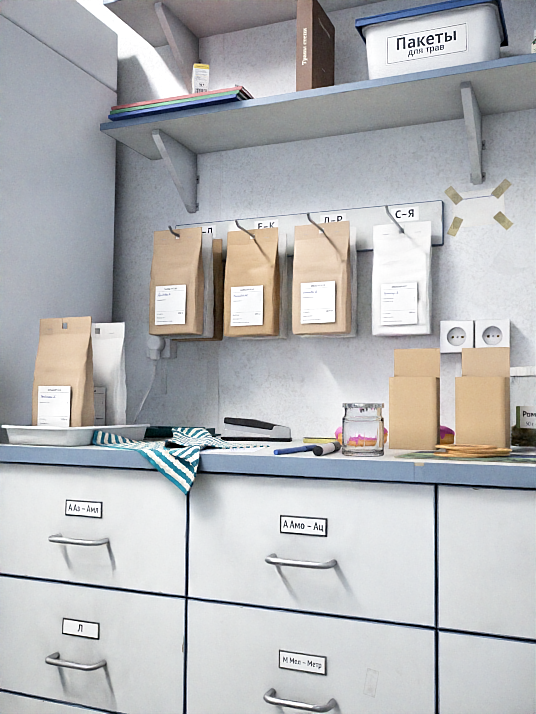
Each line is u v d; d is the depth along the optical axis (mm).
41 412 1391
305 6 1527
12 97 1504
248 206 1751
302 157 1705
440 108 1517
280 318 1632
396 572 1064
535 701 983
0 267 1466
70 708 1263
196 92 1570
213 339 1703
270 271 1596
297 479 1130
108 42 1818
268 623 1134
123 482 1249
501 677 1001
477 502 1027
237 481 1168
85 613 1262
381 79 1413
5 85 1486
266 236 1623
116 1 1664
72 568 1278
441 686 1031
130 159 1887
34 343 1555
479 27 1370
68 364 1385
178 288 1614
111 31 1830
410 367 1397
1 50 1477
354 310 1592
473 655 1017
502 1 1551
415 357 1395
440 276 1567
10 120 1498
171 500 1211
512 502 1009
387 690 1059
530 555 996
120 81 1913
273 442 1535
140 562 1227
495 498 1018
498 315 1517
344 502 1099
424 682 1040
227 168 1778
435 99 1473
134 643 1222
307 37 1521
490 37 1375
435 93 1444
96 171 1765
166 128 1643
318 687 1098
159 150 1679
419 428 1331
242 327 1607
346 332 1537
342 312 1521
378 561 1075
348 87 1438
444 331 1522
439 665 1033
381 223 1607
